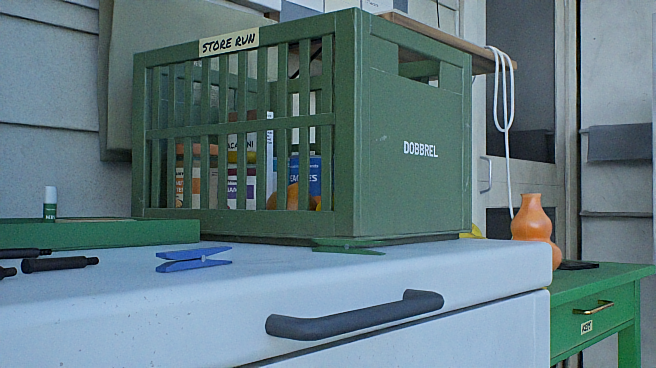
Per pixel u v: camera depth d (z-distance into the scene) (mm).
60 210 1054
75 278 451
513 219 1418
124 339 378
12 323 330
